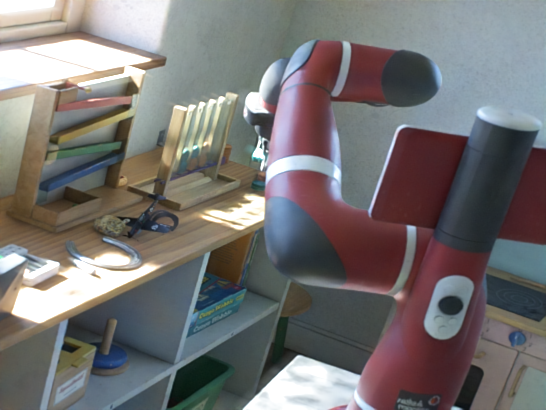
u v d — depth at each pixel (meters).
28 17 2.805
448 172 1.709
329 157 1.866
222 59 3.192
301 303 3.434
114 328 2.582
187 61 3.034
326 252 1.750
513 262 3.338
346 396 2.004
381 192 1.719
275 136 1.908
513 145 1.640
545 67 3.185
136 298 2.674
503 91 3.248
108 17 2.927
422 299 1.748
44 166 2.461
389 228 1.778
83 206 2.487
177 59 2.986
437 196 1.724
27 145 2.394
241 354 3.189
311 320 3.686
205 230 2.592
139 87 2.595
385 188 1.716
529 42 3.184
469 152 1.671
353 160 3.485
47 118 2.356
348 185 3.513
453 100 3.313
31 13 2.808
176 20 2.900
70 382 2.382
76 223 2.479
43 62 2.631
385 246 1.764
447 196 1.719
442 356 1.762
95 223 2.470
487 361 3.127
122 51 2.852
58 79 2.537
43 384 2.207
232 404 3.179
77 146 2.536
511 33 3.197
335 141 1.903
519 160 1.657
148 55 2.863
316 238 1.752
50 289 2.184
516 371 3.101
